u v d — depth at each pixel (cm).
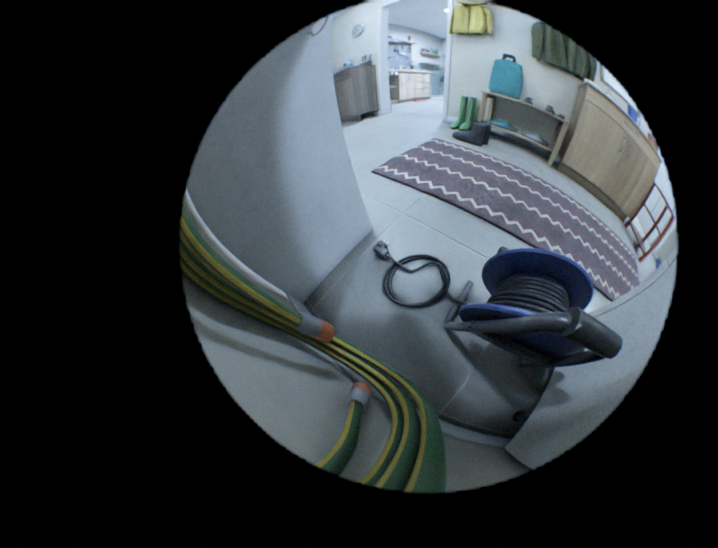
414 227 55.7
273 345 12.7
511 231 54.4
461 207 60.8
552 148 94.3
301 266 33.6
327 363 22.1
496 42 48.9
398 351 33.5
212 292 5.0
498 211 60.1
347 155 31.3
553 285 19.2
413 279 44.9
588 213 66.6
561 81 49.0
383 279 44.6
